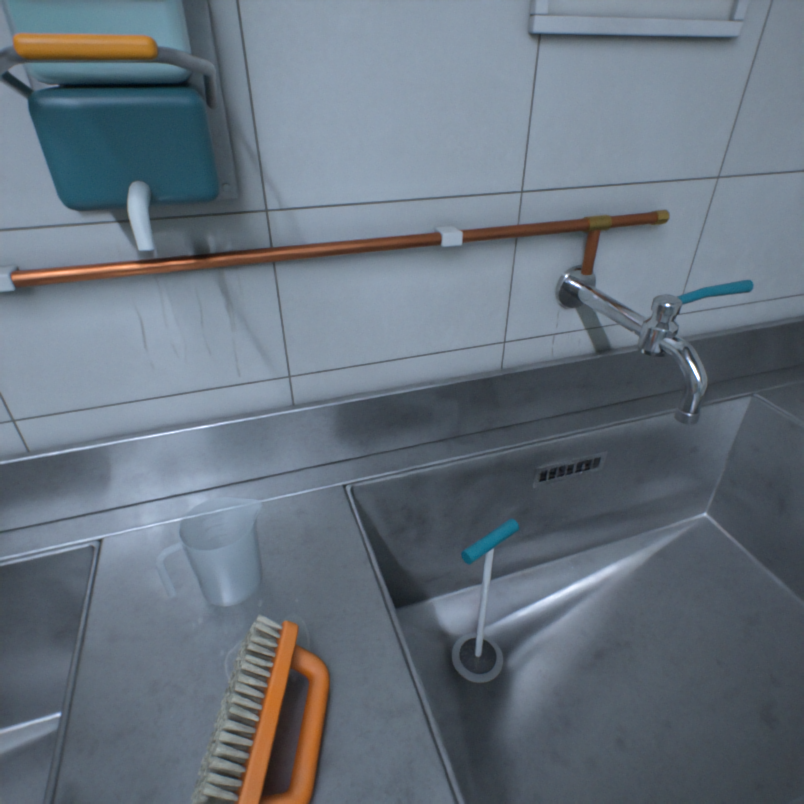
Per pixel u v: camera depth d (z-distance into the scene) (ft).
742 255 2.641
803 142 2.399
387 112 1.770
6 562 1.942
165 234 1.743
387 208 1.938
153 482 2.157
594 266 2.379
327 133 1.744
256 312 1.981
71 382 1.893
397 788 1.339
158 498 2.205
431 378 2.408
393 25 1.646
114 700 1.519
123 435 2.047
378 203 1.918
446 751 1.420
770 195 2.498
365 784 1.346
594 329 2.576
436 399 2.414
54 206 1.604
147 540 2.022
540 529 2.877
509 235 2.060
